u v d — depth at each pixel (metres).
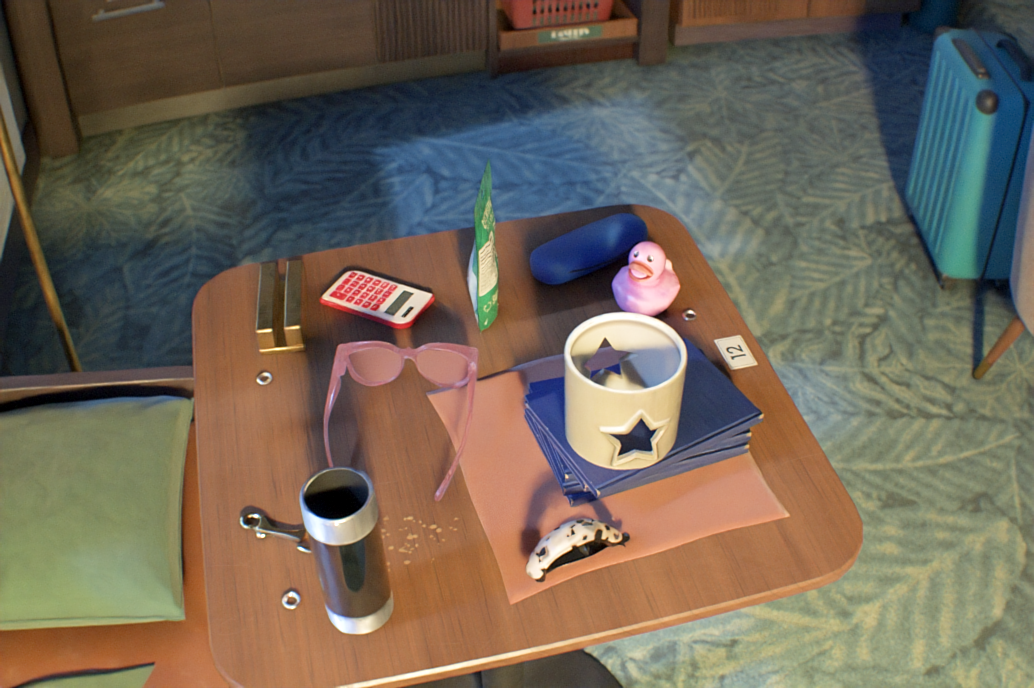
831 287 2.475
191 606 1.288
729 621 1.794
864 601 1.814
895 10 3.427
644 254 1.200
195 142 3.011
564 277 1.264
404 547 0.993
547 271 1.259
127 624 1.268
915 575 1.851
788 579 0.959
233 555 0.984
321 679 0.884
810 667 1.717
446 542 0.998
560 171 2.851
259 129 3.053
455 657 0.903
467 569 0.974
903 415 2.157
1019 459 2.053
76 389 1.473
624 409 0.941
